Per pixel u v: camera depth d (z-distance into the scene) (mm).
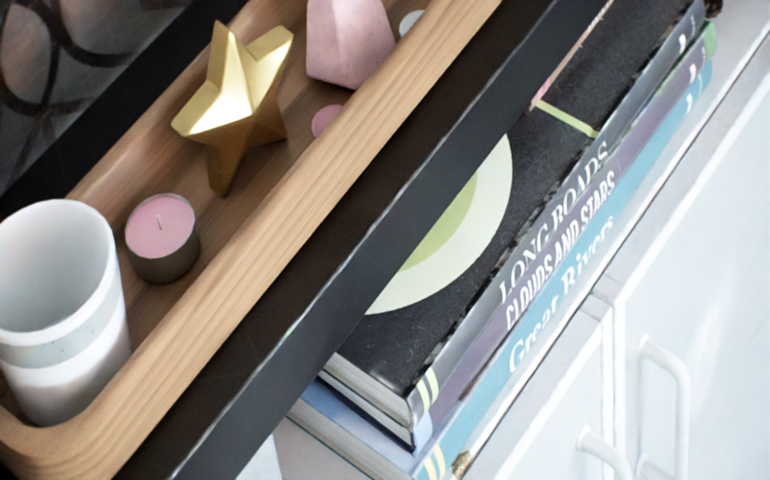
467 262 879
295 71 866
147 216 792
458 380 873
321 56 841
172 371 733
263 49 798
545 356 945
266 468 853
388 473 886
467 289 867
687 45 1001
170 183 822
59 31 918
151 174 814
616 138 941
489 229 892
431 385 840
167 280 781
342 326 812
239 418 759
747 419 1286
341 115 790
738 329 1189
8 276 739
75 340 696
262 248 761
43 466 695
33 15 897
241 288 759
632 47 968
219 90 781
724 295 1135
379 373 840
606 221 970
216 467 756
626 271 971
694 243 1048
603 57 966
